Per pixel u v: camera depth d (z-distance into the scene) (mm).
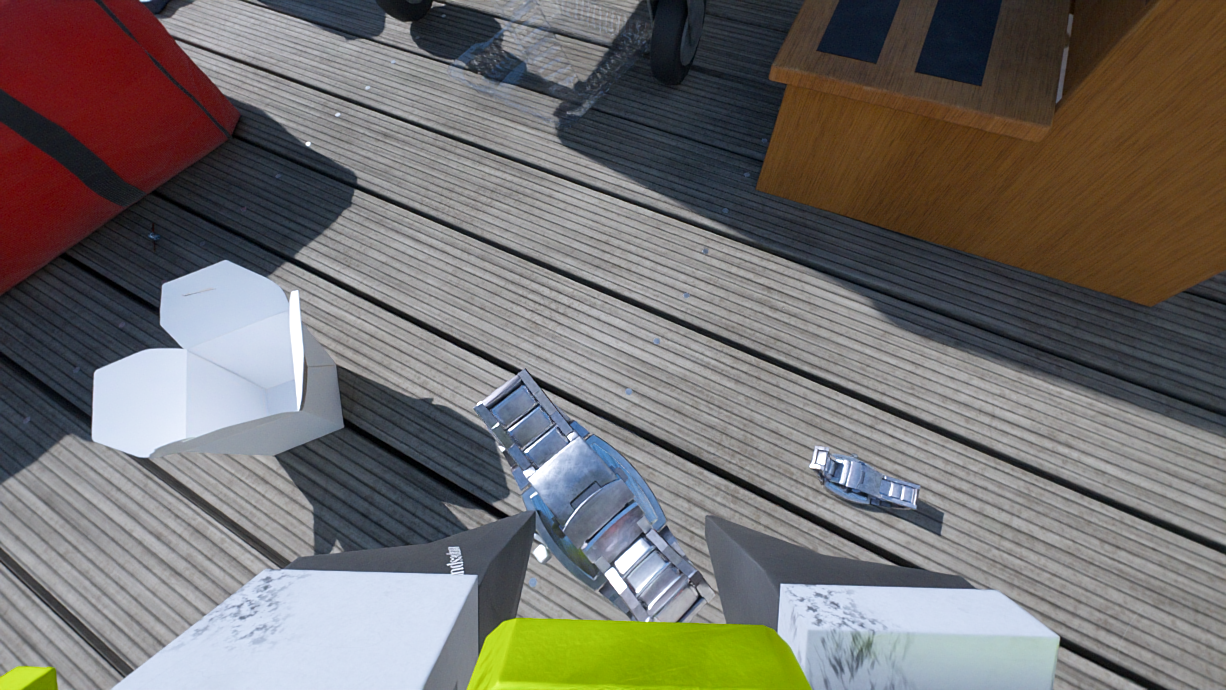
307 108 668
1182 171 349
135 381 377
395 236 557
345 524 419
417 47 711
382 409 464
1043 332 450
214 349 420
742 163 566
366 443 450
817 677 69
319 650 62
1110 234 411
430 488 428
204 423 394
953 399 429
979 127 363
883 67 382
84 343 523
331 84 687
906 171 445
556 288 510
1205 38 287
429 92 663
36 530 437
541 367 471
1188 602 352
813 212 528
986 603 75
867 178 469
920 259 493
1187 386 419
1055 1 401
